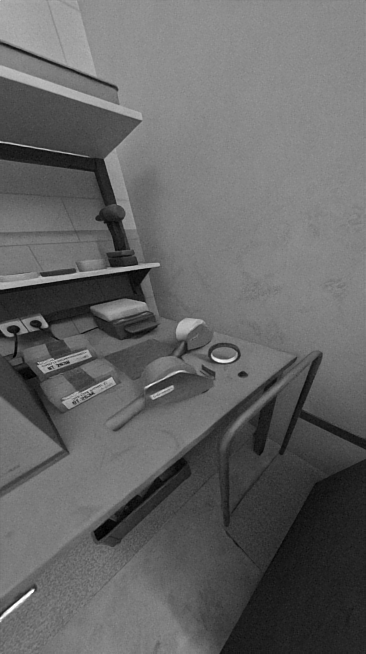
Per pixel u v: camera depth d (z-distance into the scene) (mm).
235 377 536
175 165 667
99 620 629
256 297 713
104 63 655
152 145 689
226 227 654
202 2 424
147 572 714
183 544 772
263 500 826
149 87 594
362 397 630
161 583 687
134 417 438
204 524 822
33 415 336
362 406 646
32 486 322
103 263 772
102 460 352
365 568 321
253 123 469
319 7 332
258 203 550
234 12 400
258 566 659
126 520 607
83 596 548
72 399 472
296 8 348
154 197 806
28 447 309
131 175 832
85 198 820
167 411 445
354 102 356
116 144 667
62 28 614
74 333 1013
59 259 847
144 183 805
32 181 705
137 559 746
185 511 869
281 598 461
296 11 349
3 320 810
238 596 646
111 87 515
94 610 647
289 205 503
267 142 469
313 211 476
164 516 697
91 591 555
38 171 704
